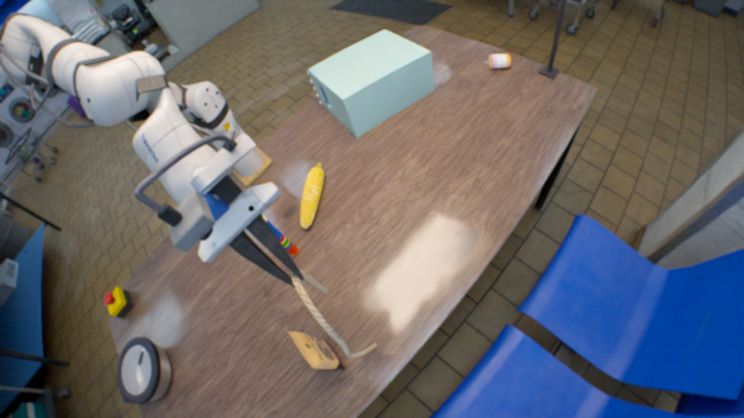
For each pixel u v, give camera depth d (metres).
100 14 3.664
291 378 0.580
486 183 0.736
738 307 0.439
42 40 0.231
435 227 0.702
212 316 0.686
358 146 0.879
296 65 2.711
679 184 1.372
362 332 0.609
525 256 1.396
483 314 1.301
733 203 0.568
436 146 0.825
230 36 3.673
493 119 0.840
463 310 1.330
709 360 0.436
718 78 1.730
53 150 3.550
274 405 0.553
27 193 3.259
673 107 1.664
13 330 1.502
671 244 0.861
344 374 0.569
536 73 0.918
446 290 0.623
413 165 0.806
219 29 3.828
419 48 0.839
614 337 0.771
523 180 0.720
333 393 0.552
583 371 1.064
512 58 0.980
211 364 0.619
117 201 2.307
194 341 0.657
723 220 0.625
